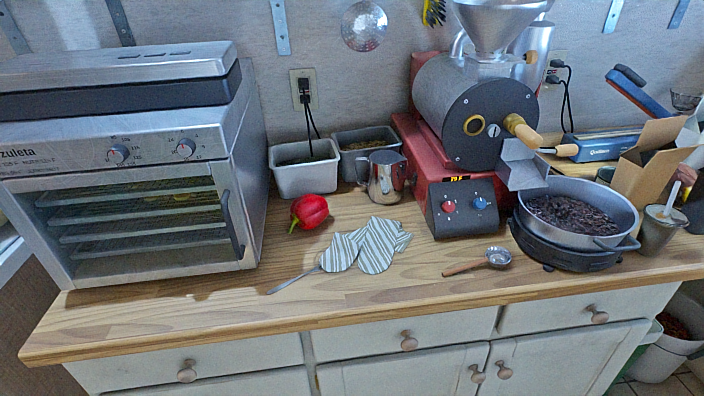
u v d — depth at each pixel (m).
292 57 0.935
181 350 0.650
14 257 0.755
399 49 0.958
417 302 0.626
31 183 0.531
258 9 0.864
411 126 0.951
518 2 0.670
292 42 0.915
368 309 0.618
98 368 0.649
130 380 0.681
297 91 0.981
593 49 1.026
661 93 1.135
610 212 0.715
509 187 0.700
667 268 0.667
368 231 0.771
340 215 0.838
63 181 0.535
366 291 0.648
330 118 1.042
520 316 0.725
